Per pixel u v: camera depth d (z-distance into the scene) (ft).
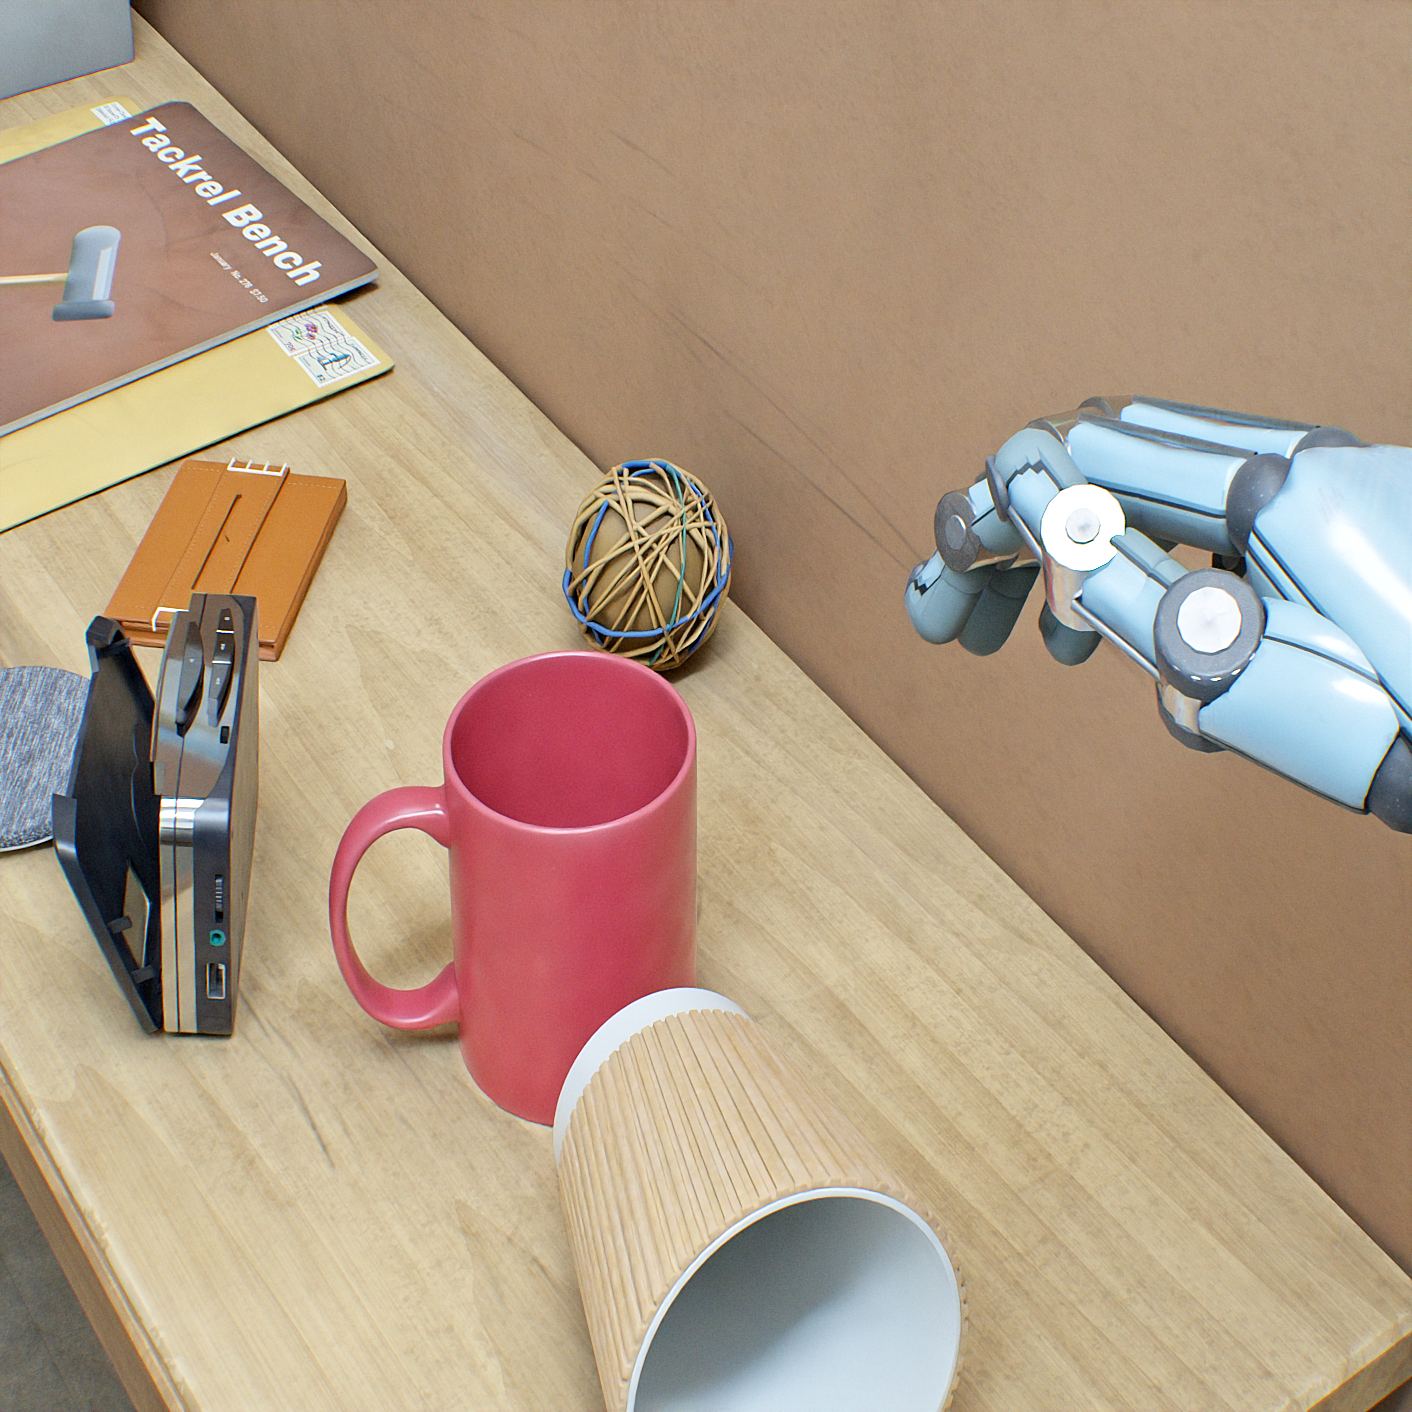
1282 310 2.398
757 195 3.126
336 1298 2.558
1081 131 2.578
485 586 3.434
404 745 3.191
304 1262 2.591
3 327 3.838
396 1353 2.509
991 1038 2.826
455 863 2.653
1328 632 1.672
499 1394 2.474
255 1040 2.819
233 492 3.525
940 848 3.055
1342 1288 2.568
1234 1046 2.757
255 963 2.907
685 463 3.454
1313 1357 2.505
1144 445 1.829
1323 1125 2.660
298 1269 2.585
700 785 3.137
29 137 4.340
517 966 2.635
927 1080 2.780
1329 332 2.352
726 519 3.399
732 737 3.205
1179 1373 2.492
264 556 3.429
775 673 3.299
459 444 3.684
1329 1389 2.487
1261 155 2.367
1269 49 2.321
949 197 2.797
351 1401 2.466
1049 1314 2.546
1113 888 2.873
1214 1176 2.679
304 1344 2.516
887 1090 2.769
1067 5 2.544
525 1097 2.716
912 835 3.072
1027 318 2.735
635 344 3.485
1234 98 2.377
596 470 3.636
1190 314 2.511
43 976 2.889
